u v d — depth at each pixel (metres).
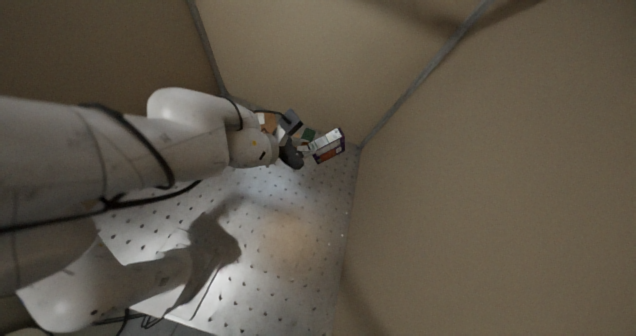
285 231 0.554
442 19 0.377
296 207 0.605
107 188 0.117
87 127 0.105
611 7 0.164
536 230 0.157
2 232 0.089
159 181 0.150
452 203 0.250
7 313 0.576
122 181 0.122
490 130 0.235
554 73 0.189
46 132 0.089
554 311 0.131
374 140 0.697
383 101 0.594
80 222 0.130
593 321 0.115
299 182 0.661
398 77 0.511
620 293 0.110
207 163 0.186
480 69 0.294
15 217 0.090
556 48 0.196
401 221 0.345
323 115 0.743
